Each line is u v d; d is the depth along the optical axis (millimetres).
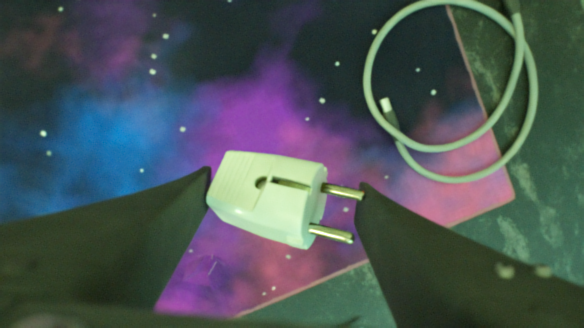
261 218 144
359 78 417
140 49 408
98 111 417
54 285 60
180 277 444
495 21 412
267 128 423
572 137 432
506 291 74
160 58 410
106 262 70
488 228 446
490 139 430
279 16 406
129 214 93
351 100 420
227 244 441
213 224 438
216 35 407
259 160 156
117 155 424
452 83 420
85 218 87
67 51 407
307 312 457
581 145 434
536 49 417
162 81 413
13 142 420
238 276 447
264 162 155
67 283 61
